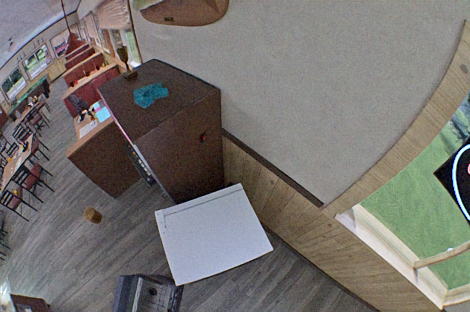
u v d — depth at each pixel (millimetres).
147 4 647
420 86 264
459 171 238
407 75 282
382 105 400
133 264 1574
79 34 4456
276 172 1044
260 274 1621
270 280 1581
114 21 1215
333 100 530
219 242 868
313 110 620
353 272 1087
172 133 857
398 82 317
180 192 1276
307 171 858
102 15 1454
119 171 1836
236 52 689
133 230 1808
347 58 398
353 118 511
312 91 570
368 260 858
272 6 432
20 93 3247
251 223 934
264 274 1621
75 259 1437
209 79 952
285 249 1780
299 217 1202
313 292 1473
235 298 1464
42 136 2681
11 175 1203
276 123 813
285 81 626
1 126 2738
